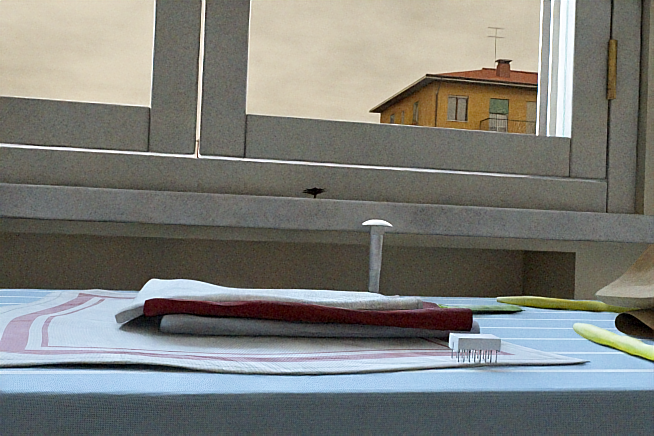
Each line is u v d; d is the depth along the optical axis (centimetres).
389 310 37.4
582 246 91.2
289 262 97.3
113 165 80.3
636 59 94.4
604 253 91.8
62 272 91.1
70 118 79.4
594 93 93.0
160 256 93.7
